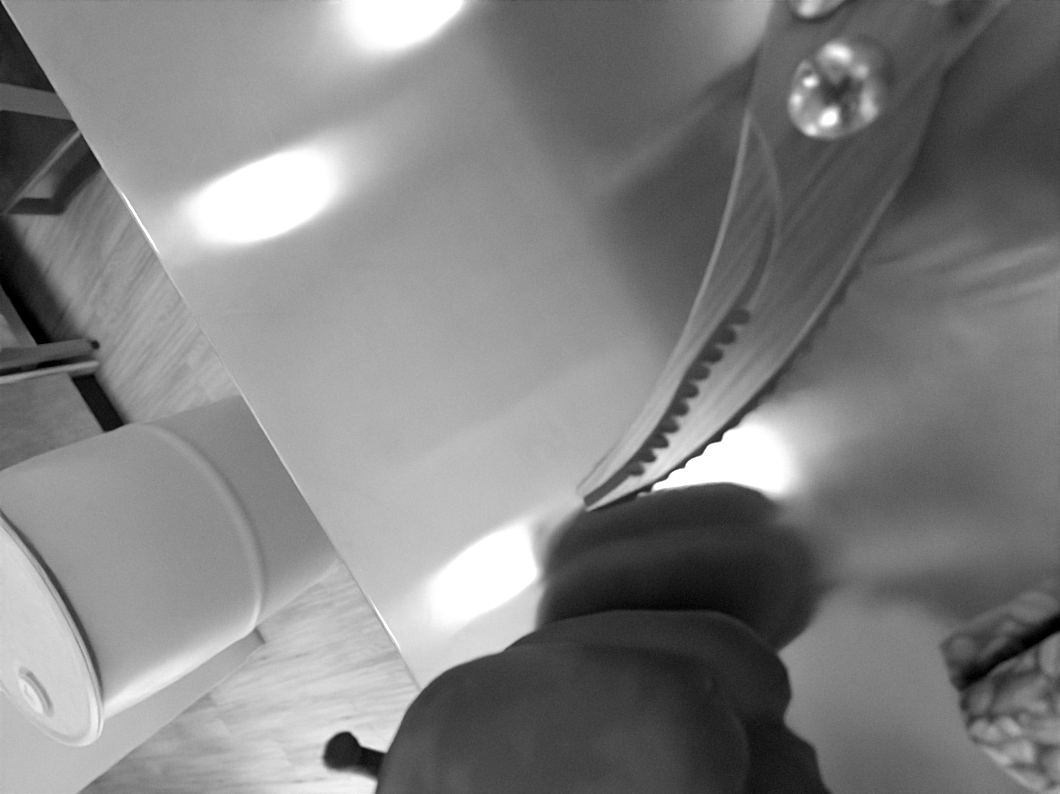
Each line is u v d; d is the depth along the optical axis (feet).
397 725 5.629
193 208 0.576
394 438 0.543
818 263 0.304
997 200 0.292
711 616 0.379
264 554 3.155
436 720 0.352
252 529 3.089
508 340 0.452
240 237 0.557
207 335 0.628
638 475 0.395
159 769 9.149
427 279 0.470
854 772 0.427
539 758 0.301
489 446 0.493
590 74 0.363
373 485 0.577
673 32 0.335
